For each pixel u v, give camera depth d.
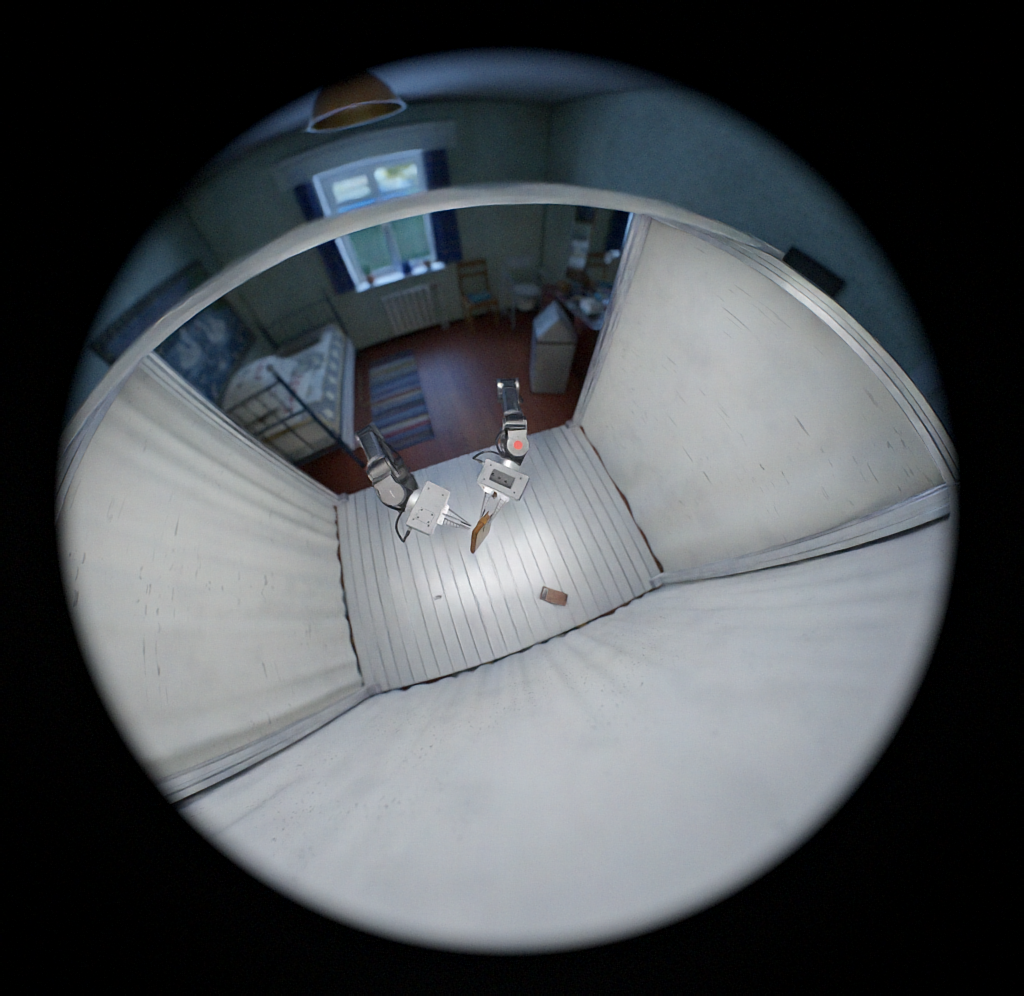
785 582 0.349
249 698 0.358
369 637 0.885
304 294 1.895
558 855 0.097
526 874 0.084
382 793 0.214
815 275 0.491
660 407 0.722
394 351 2.834
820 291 0.177
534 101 0.841
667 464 0.794
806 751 0.077
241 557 0.510
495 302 2.568
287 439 1.550
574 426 1.282
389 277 2.236
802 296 0.209
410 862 0.101
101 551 0.147
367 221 0.129
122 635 0.146
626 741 0.219
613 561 1.009
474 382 2.524
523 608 0.951
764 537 0.490
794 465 0.373
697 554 0.763
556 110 0.913
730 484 0.558
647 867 0.065
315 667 0.621
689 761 0.142
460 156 1.266
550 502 1.136
